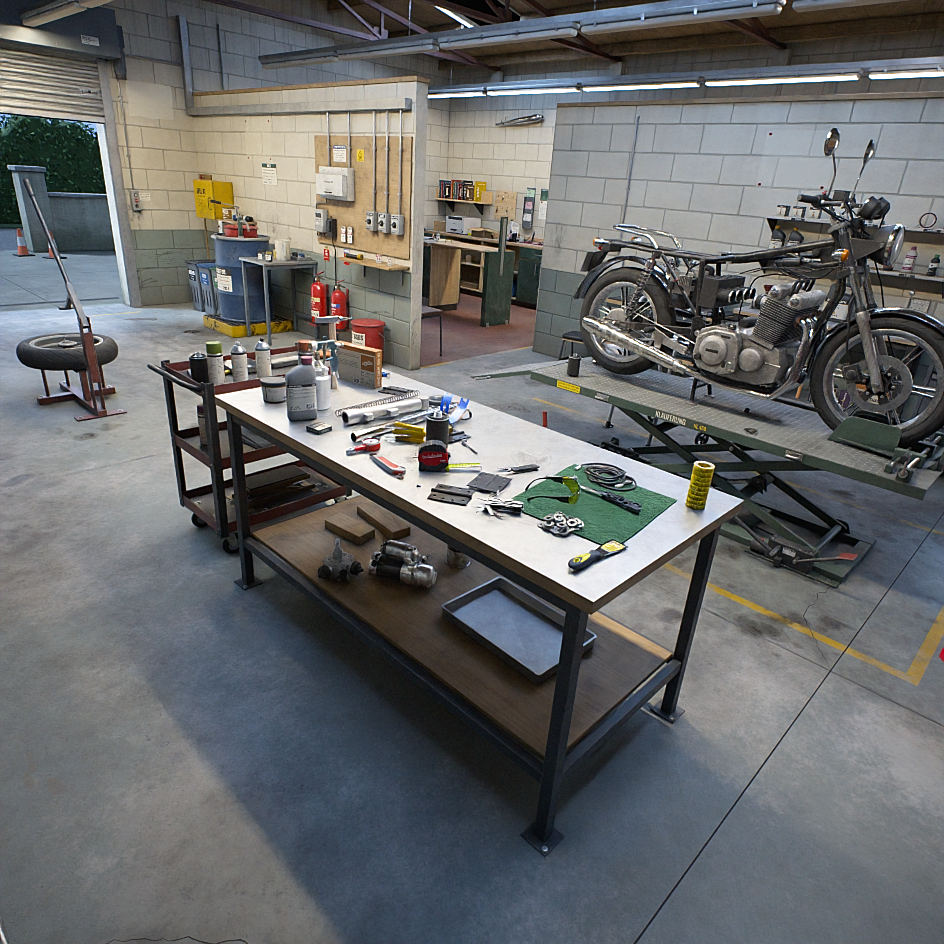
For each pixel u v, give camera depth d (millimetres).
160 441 4276
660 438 3774
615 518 1804
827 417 3279
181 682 2313
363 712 2240
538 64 9198
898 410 4900
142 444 4213
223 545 3054
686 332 3617
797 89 7086
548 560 1588
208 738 2096
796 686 2503
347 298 6608
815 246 3149
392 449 2168
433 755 2092
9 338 6355
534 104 9406
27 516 3292
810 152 4926
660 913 1679
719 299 3405
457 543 1766
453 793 1967
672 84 6973
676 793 2019
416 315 6047
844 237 2976
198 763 2007
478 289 10475
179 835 1789
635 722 2279
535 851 1813
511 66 9513
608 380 4042
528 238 9834
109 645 2464
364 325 6015
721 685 2481
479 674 2076
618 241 3777
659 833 1889
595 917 1659
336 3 8467
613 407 5028
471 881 1724
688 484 2062
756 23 6421
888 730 2322
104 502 3476
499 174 10153
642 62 8178
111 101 7219
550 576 1524
